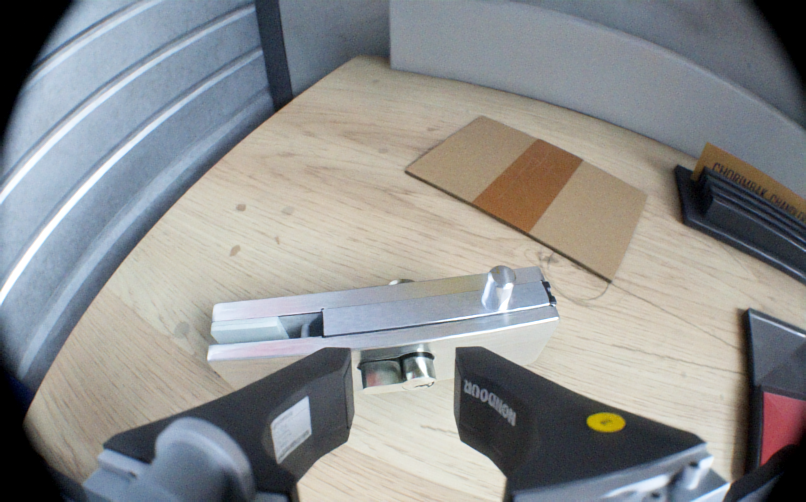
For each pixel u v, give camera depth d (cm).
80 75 27.0
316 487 16.5
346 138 34.9
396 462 17.5
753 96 26.5
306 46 52.7
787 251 23.8
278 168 32.2
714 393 18.5
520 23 34.3
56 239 31.3
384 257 25.9
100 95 31.6
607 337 21.9
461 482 16.8
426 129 35.8
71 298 35.3
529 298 17.6
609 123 38.5
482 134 34.7
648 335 21.8
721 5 24.0
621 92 34.9
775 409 15.5
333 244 26.6
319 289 24.3
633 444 5.9
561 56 35.2
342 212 28.6
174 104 44.3
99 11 24.8
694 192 29.9
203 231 27.5
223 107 53.5
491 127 35.6
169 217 28.7
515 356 19.5
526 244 26.7
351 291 18.0
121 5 27.3
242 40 50.5
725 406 17.8
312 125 36.7
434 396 19.9
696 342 21.1
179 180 50.4
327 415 10.2
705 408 18.0
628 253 26.2
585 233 26.9
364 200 29.4
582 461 5.7
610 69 33.6
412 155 33.1
